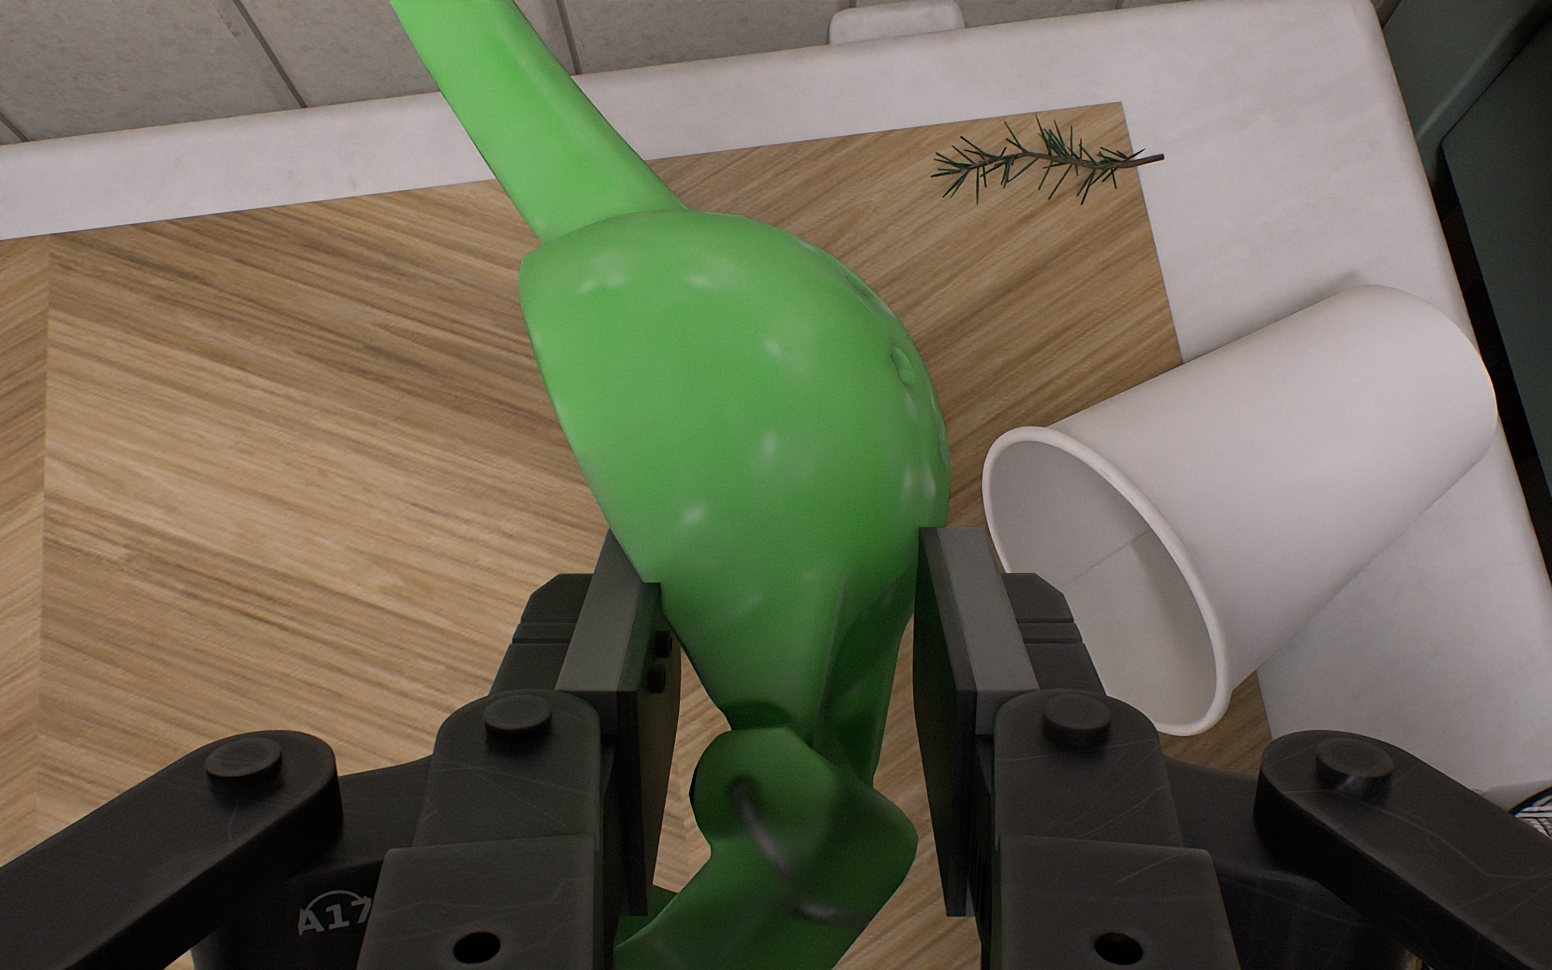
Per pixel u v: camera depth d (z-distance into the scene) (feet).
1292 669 1.258
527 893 0.242
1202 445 1.043
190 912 0.273
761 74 1.445
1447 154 1.818
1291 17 1.461
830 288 0.452
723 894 0.393
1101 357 1.345
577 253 0.450
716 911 0.392
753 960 0.403
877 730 0.487
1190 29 1.458
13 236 1.395
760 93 1.438
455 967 0.224
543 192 0.534
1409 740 1.238
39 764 1.236
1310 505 1.046
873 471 0.433
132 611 1.277
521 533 1.296
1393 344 1.124
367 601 1.278
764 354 0.421
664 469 0.407
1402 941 0.274
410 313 1.363
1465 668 1.257
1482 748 1.236
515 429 1.327
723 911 0.391
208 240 1.388
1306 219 1.391
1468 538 1.293
